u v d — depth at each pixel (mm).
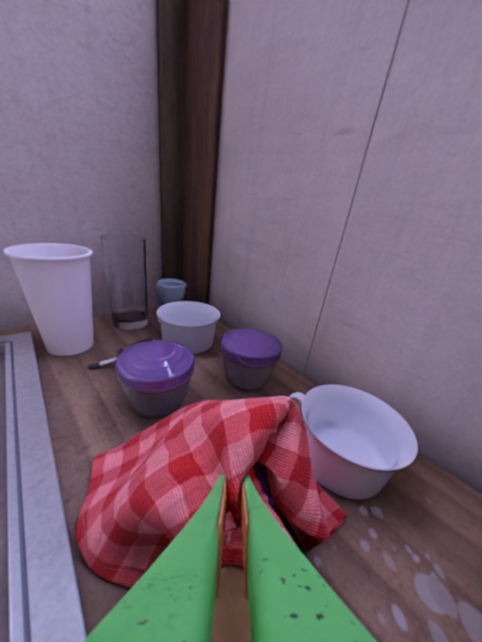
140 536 155
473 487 259
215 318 423
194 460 152
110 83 414
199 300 589
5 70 345
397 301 278
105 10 378
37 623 133
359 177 284
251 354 299
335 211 312
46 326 330
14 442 220
